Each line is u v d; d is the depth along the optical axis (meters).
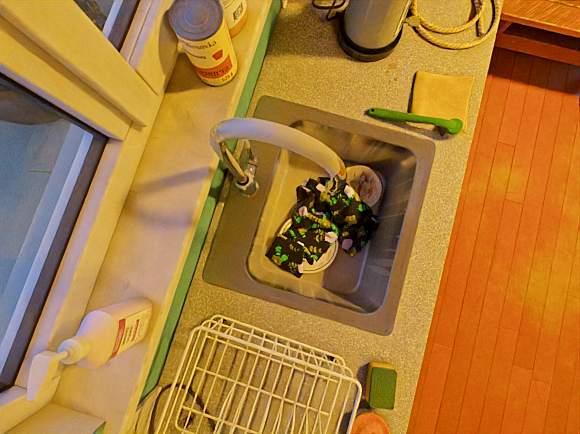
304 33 0.647
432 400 1.407
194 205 0.428
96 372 0.400
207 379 0.559
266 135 0.245
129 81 0.338
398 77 0.635
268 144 0.613
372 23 0.547
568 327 1.448
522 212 1.518
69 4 0.242
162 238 0.422
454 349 1.435
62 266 0.368
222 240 0.589
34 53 0.242
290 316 0.573
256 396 0.555
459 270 1.482
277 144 0.252
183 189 0.431
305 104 0.627
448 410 1.401
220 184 0.594
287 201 0.773
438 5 0.656
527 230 1.507
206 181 0.435
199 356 0.564
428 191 0.604
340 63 0.638
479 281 1.475
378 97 0.629
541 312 1.457
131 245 0.421
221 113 0.445
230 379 0.540
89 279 0.397
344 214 0.713
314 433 0.547
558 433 1.389
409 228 0.592
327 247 0.745
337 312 0.572
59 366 0.388
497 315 1.455
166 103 0.447
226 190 0.604
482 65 0.638
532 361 1.429
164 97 0.448
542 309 1.459
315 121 0.620
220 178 0.583
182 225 0.424
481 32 0.636
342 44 0.630
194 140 0.440
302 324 0.571
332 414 0.551
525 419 1.396
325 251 0.747
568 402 1.406
